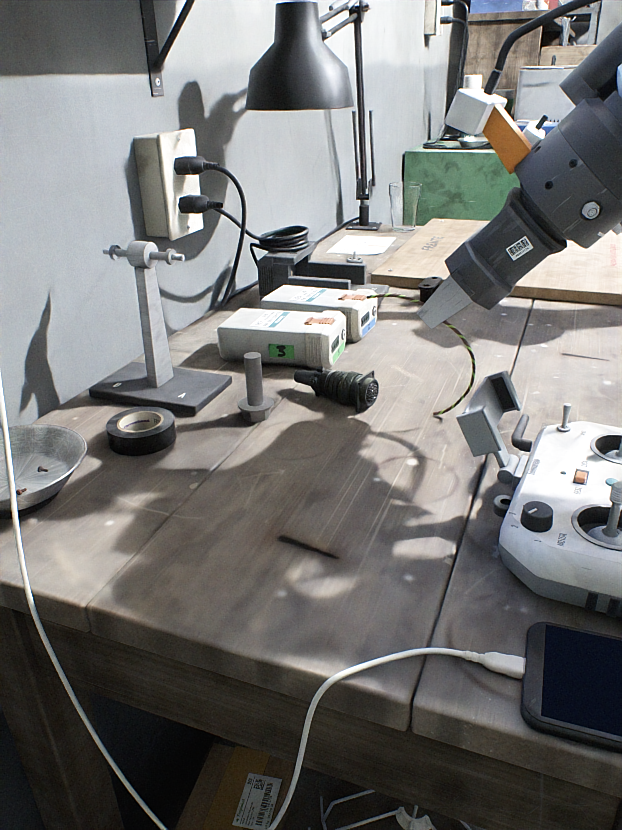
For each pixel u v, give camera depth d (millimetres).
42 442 571
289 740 493
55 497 538
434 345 811
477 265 509
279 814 439
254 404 638
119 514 515
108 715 881
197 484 551
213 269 963
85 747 664
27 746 636
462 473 554
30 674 573
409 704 359
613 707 339
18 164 605
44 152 632
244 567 456
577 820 419
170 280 864
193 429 635
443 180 1818
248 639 398
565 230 492
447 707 352
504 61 509
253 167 1031
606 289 935
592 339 816
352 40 1346
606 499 437
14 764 722
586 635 382
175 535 489
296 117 1151
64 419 660
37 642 563
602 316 890
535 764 342
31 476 540
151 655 510
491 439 442
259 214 1074
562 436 513
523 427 542
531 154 501
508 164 516
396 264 1082
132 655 519
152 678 523
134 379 712
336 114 1325
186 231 812
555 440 508
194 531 493
